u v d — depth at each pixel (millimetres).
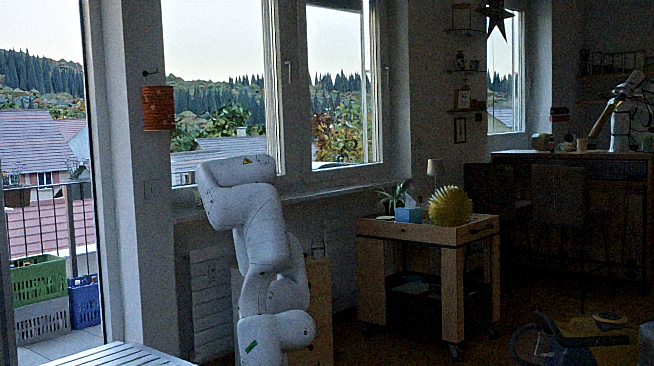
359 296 3971
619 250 4789
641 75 4754
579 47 6925
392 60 4593
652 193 4641
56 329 4261
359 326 4248
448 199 3615
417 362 3592
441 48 4817
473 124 5234
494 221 3796
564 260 5081
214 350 3402
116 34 2862
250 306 1244
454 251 3476
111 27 2884
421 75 4628
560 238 5086
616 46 6839
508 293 4902
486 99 5385
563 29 6571
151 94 2794
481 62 5293
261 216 1219
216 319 3404
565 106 6696
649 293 4771
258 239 1211
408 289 3901
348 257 4222
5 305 1839
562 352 3031
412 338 3983
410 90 4530
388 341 3944
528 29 6502
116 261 3046
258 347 1109
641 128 6745
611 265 4839
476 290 3963
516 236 5338
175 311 3097
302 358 3238
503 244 5419
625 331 3029
